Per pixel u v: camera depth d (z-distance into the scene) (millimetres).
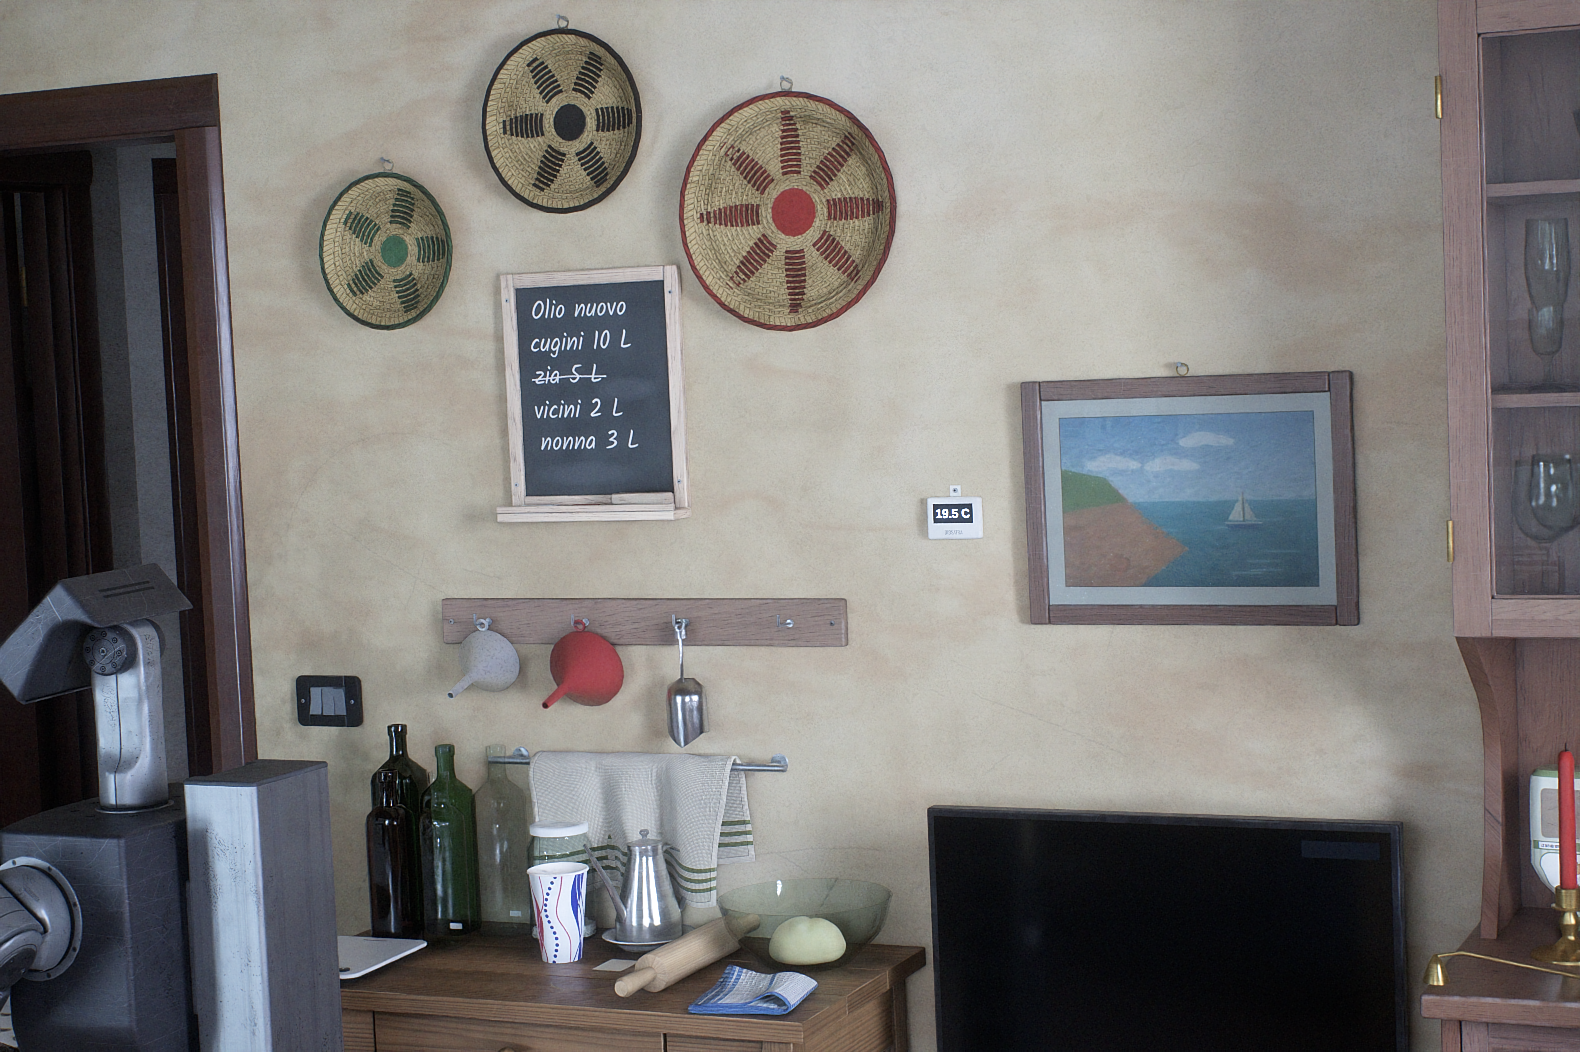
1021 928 3563
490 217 4043
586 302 3977
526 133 3992
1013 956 3571
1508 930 3344
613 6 3926
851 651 3854
